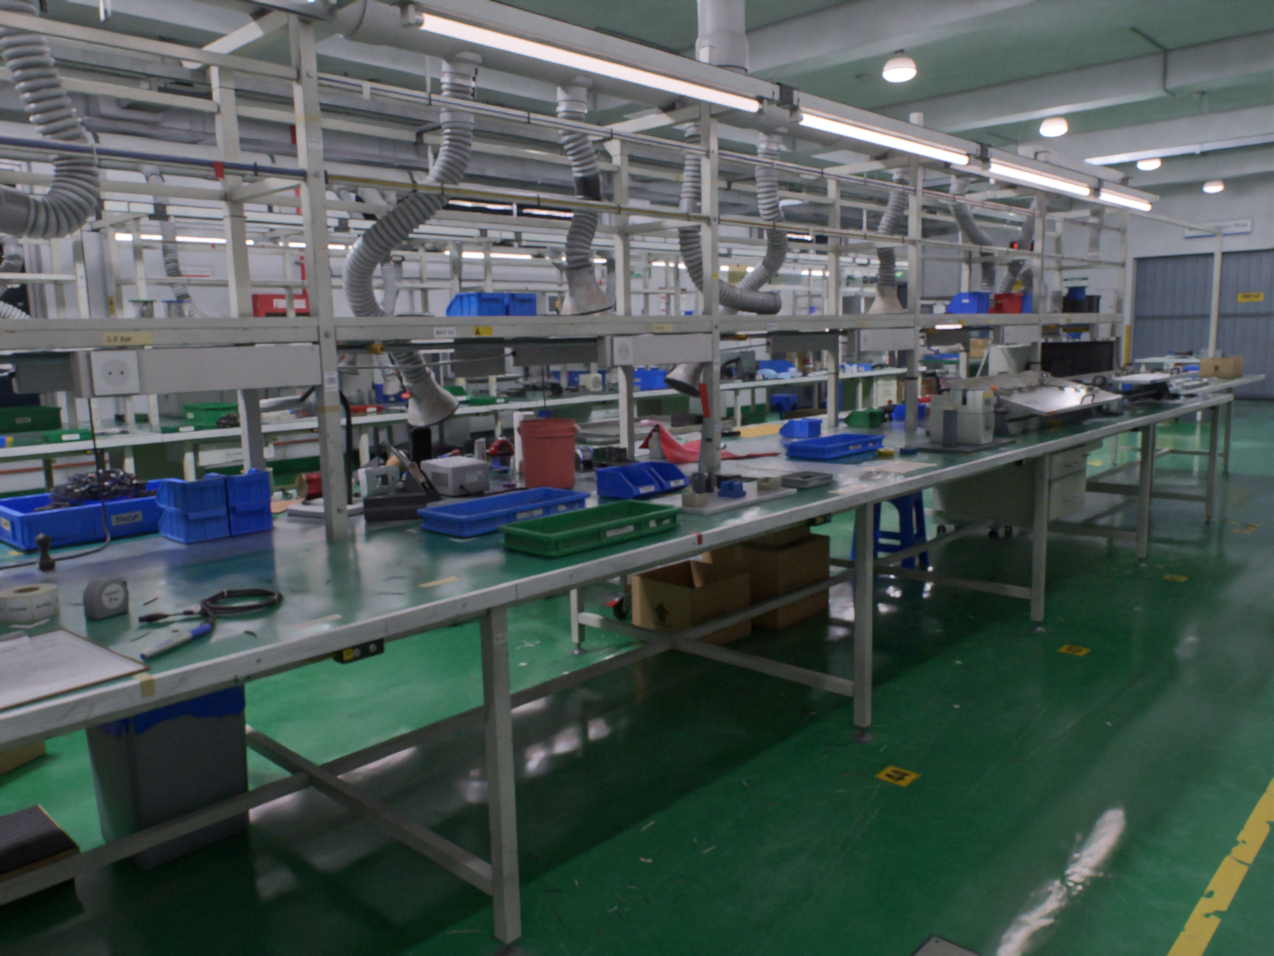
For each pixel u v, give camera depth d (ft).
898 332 13.300
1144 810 8.157
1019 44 24.907
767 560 13.242
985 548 17.871
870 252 15.175
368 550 6.897
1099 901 6.891
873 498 9.016
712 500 8.324
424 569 6.287
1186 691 10.749
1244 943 6.388
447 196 8.561
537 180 34.867
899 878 7.240
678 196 40.494
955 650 12.295
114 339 6.038
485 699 6.152
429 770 9.246
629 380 11.353
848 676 11.470
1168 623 13.178
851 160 36.834
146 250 26.037
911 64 22.484
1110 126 35.634
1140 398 17.727
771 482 8.760
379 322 7.394
